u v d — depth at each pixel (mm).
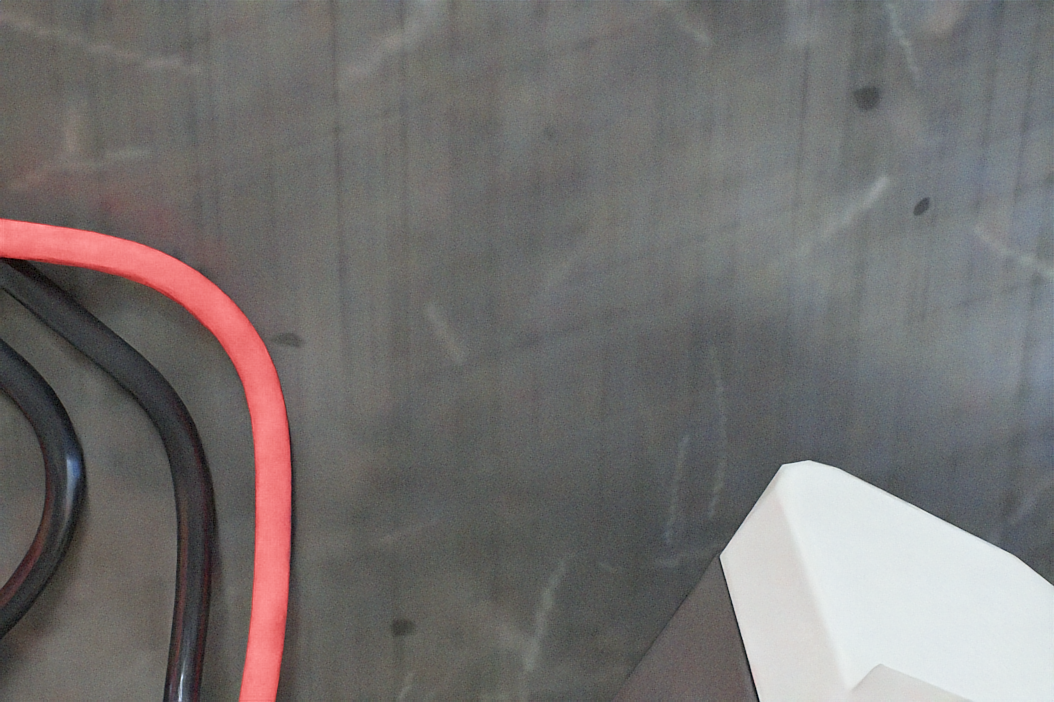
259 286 88
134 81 84
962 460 93
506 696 98
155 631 96
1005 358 90
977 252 88
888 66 85
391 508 93
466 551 94
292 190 87
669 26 84
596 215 87
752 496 93
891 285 89
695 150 86
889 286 89
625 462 92
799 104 85
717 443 92
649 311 89
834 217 87
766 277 89
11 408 91
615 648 97
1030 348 90
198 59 84
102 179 86
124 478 92
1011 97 85
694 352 90
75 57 84
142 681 97
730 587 77
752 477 93
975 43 84
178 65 84
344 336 90
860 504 79
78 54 84
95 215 87
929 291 89
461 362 90
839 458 92
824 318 89
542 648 97
